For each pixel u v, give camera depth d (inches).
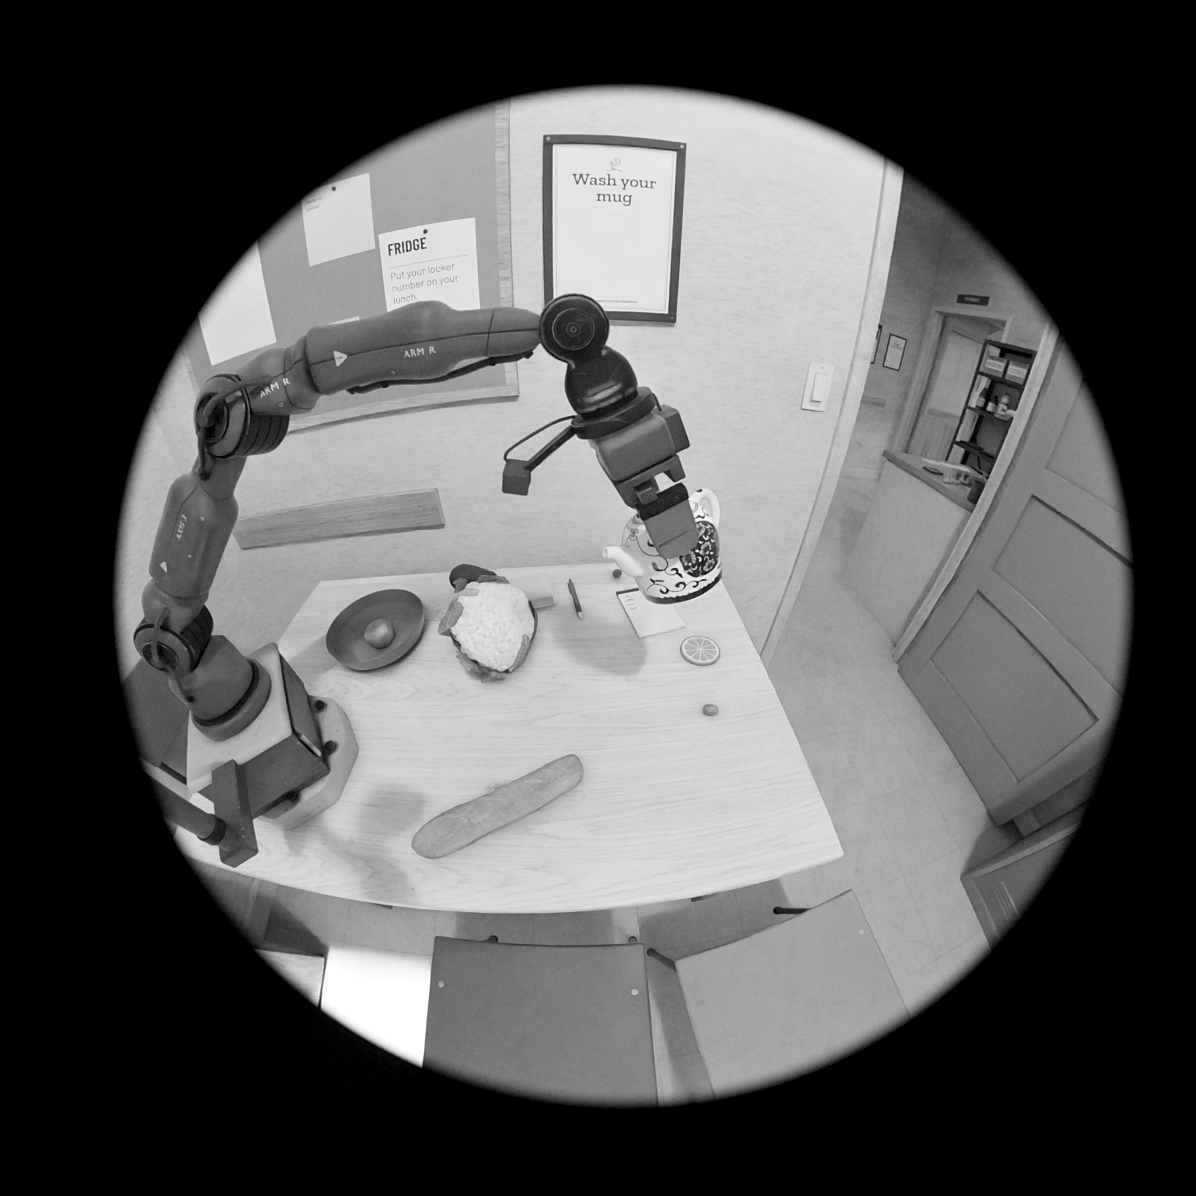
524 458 31.30
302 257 16.53
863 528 77.25
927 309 101.92
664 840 17.60
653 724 23.36
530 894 15.10
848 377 28.56
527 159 16.07
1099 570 25.59
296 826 15.41
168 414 20.28
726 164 17.13
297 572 34.73
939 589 53.42
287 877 13.21
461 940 19.68
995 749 40.05
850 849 39.00
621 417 9.89
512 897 14.89
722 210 19.55
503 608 23.67
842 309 24.60
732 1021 15.93
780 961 18.90
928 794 43.43
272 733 13.41
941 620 52.06
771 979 17.96
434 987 16.68
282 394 7.80
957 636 49.11
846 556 95.43
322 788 16.24
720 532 38.70
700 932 32.83
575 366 9.20
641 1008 16.94
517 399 27.92
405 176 14.90
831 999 16.16
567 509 35.07
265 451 9.45
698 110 14.31
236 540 29.91
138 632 8.88
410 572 37.15
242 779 11.76
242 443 7.94
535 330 8.60
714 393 29.32
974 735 44.10
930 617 56.14
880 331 109.02
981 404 86.32
